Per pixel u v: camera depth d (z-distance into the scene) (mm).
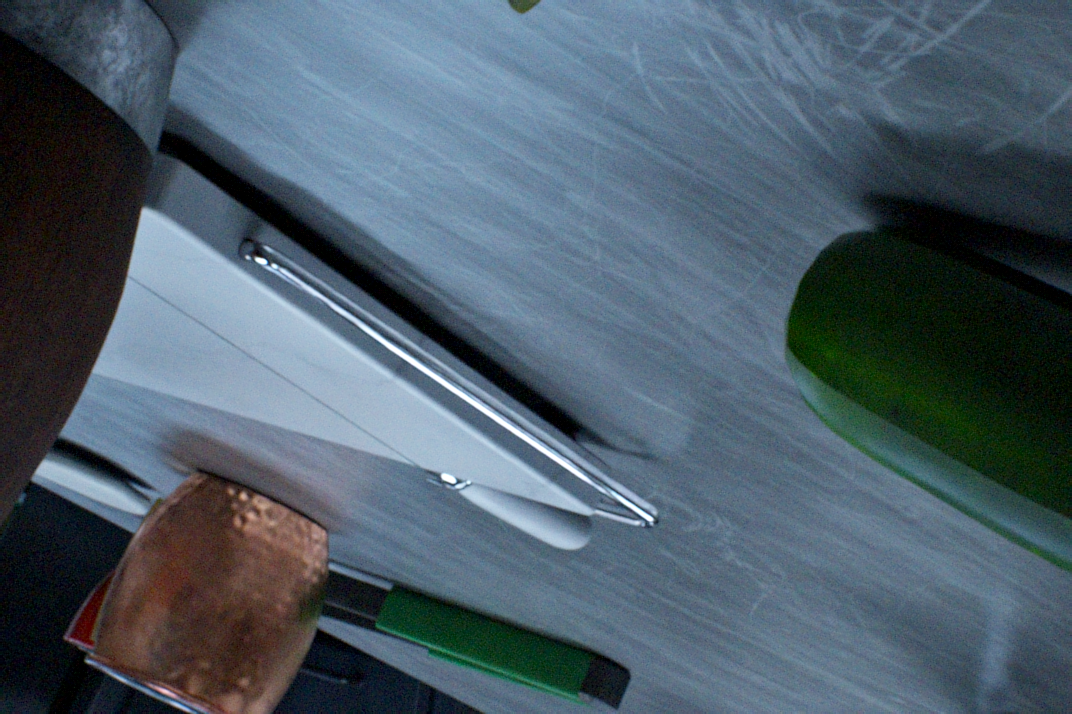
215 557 1188
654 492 810
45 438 547
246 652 1187
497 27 469
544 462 749
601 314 631
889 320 452
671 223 536
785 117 450
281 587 1196
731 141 473
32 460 547
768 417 657
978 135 420
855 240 465
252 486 1199
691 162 494
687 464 751
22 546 5778
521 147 531
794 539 787
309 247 696
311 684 4991
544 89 490
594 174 527
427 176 581
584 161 522
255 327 715
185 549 1191
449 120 535
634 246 564
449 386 700
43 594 5594
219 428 1073
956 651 845
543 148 525
